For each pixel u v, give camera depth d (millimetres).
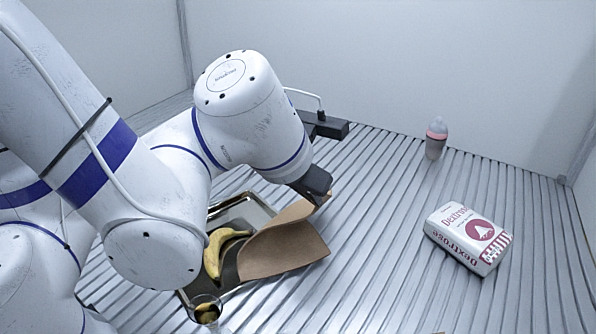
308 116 558
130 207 251
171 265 272
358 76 1201
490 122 990
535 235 714
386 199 892
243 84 339
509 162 1007
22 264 296
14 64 179
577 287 563
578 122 797
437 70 1019
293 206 758
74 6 1037
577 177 844
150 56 1472
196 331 568
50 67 200
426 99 1093
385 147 1134
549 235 706
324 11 1140
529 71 830
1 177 337
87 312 437
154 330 554
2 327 276
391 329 553
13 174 343
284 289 651
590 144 782
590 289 560
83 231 450
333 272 686
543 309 530
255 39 1377
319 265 705
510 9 776
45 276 333
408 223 805
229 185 983
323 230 810
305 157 467
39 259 333
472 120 1027
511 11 778
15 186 342
